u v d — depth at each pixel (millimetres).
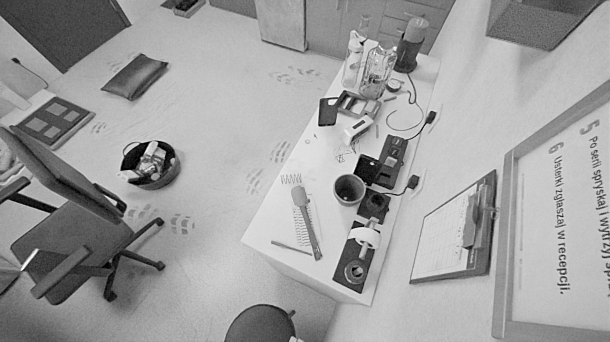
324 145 1024
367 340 647
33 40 2199
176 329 1439
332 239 834
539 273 226
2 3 1966
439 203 542
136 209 1797
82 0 2417
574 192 224
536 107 340
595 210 199
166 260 1626
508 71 471
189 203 1823
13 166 1882
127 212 1786
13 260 1619
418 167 861
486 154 424
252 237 835
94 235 1243
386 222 865
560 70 322
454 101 752
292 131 2159
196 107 2288
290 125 2192
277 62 2608
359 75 1235
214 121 2208
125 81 2242
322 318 1472
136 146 1905
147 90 2391
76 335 1421
